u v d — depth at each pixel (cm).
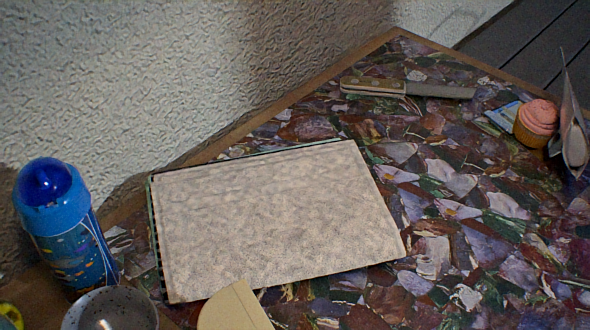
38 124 64.3
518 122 80.4
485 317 62.4
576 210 72.9
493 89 91.4
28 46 58.9
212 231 68.2
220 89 84.4
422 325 62.1
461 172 78.4
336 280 66.7
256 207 70.7
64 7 60.1
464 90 89.8
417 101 89.5
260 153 80.3
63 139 67.9
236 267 64.6
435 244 69.9
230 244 66.7
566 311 62.3
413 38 102.8
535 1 147.8
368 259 66.1
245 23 81.9
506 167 78.9
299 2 88.3
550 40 133.8
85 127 69.7
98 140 72.1
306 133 84.8
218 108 86.0
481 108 88.1
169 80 76.4
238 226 68.6
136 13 67.6
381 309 63.8
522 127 79.7
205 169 76.1
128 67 70.4
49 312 64.3
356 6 99.5
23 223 55.6
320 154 76.9
